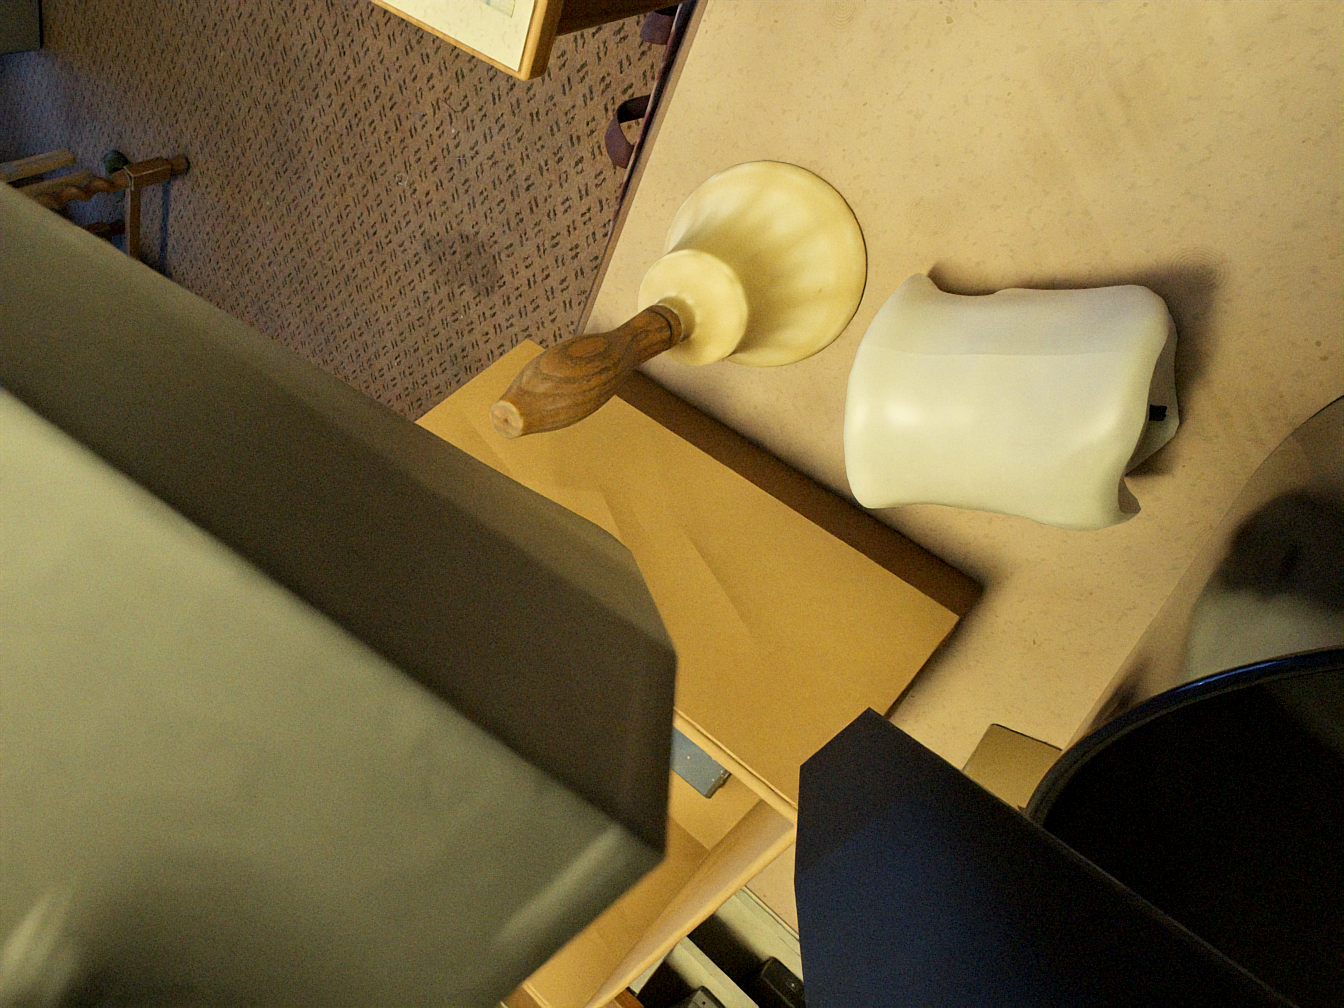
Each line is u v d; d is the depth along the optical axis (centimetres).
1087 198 26.4
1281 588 16.5
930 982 6.3
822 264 31.6
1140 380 22.3
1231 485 27.0
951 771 7.1
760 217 31.7
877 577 30.8
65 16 202.7
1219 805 24.7
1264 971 22.4
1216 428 26.7
